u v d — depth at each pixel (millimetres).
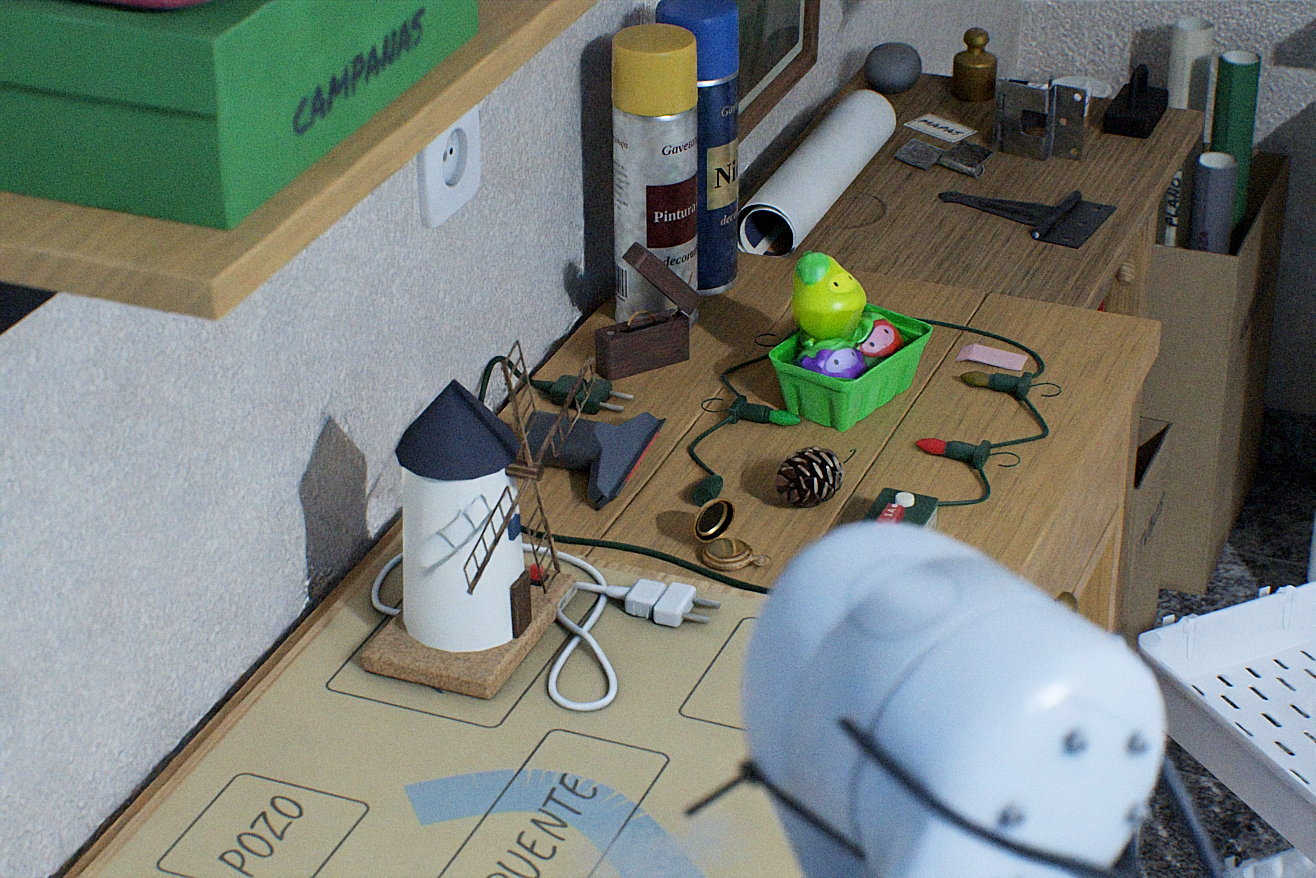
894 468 1997
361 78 1297
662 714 1722
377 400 1916
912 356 2073
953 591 777
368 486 1928
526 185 2089
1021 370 2124
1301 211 3383
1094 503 2150
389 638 1772
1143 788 781
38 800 1596
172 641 1708
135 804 1664
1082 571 2164
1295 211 3386
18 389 1500
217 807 1646
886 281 2259
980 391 2096
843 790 771
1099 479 2151
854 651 773
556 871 1590
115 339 1583
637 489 1978
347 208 1268
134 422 1619
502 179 2045
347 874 1590
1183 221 3321
